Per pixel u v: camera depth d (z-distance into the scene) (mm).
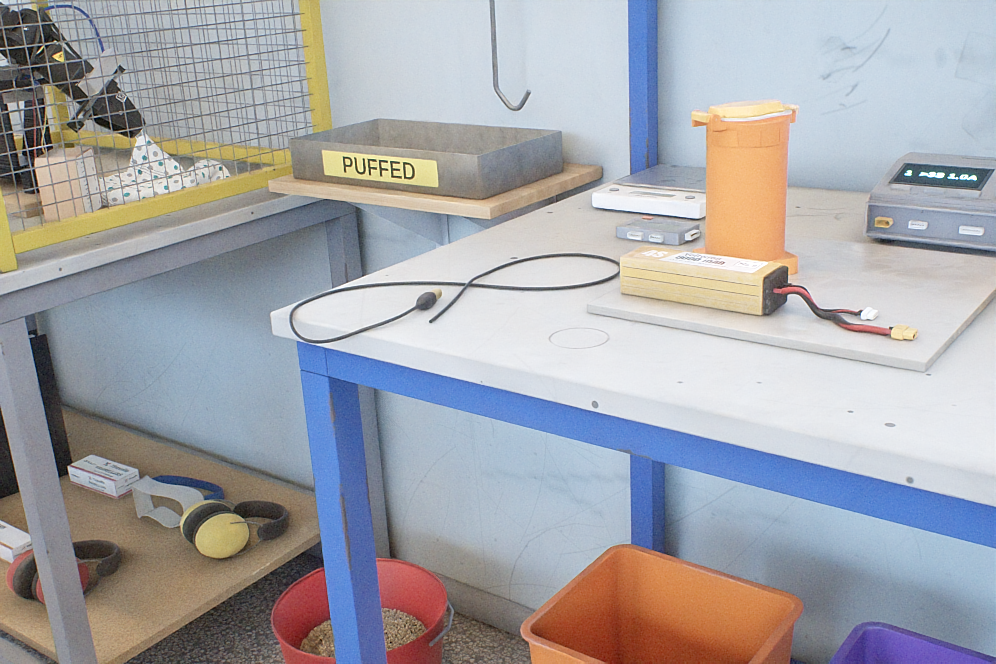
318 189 1590
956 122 1307
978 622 1486
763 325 914
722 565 1714
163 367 2483
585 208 1373
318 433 1090
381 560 1851
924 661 1201
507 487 1945
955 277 1007
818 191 1393
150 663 2023
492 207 1416
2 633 2139
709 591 1349
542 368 873
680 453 833
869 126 1370
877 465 717
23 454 1488
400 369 990
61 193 1652
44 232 1454
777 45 1409
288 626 1745
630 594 1424
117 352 2579
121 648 1733
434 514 2083
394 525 2164
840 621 1617
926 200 1112
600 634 1397
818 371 838
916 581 1523
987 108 1282
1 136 1828
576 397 852
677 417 800
